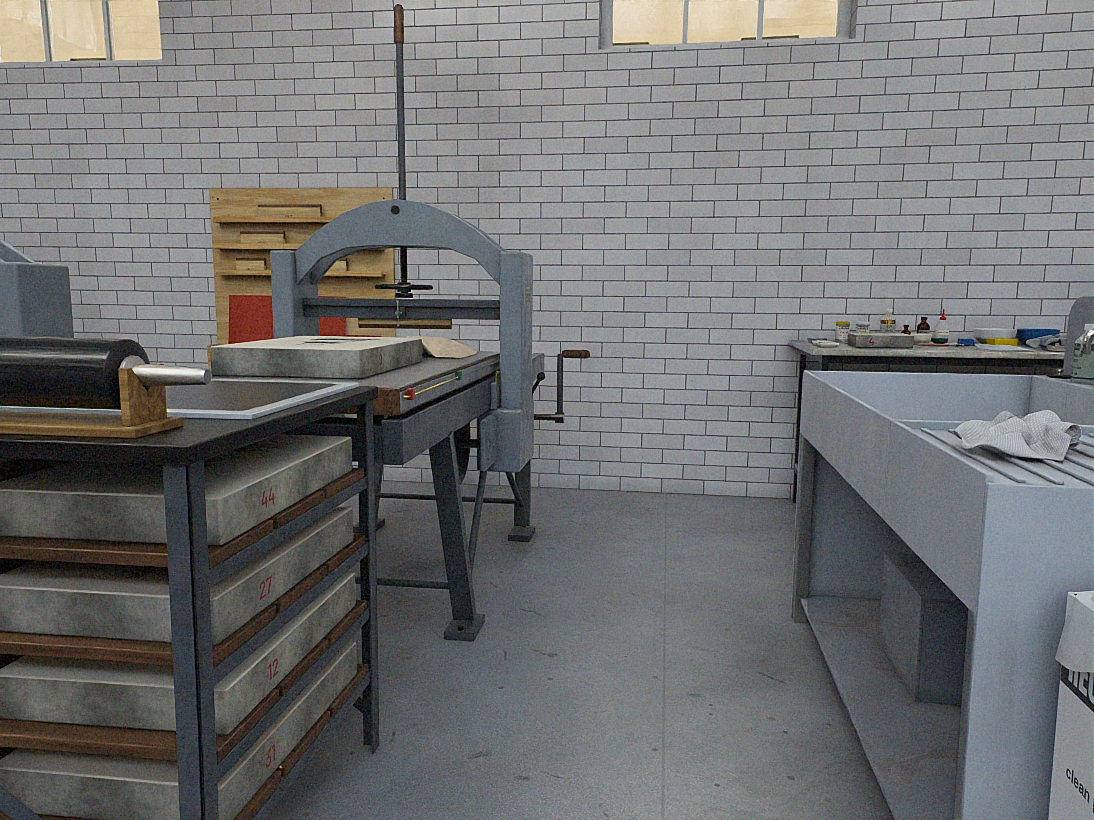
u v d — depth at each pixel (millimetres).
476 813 1758
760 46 4177
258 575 1417
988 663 1184
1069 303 4128
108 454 1177
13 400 1253
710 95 4244
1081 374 2347
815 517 2767
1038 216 4095
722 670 2428
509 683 2334
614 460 4584
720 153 4275
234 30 4573
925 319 4134
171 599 1205
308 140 4595
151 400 1268
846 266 4259
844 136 4175
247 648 1367
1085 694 1068
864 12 4086
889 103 4124
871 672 2236
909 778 1754
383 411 1976
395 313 3037
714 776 1900
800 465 2740
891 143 4147
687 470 4530
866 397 2677
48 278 2790
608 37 4432
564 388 4570
